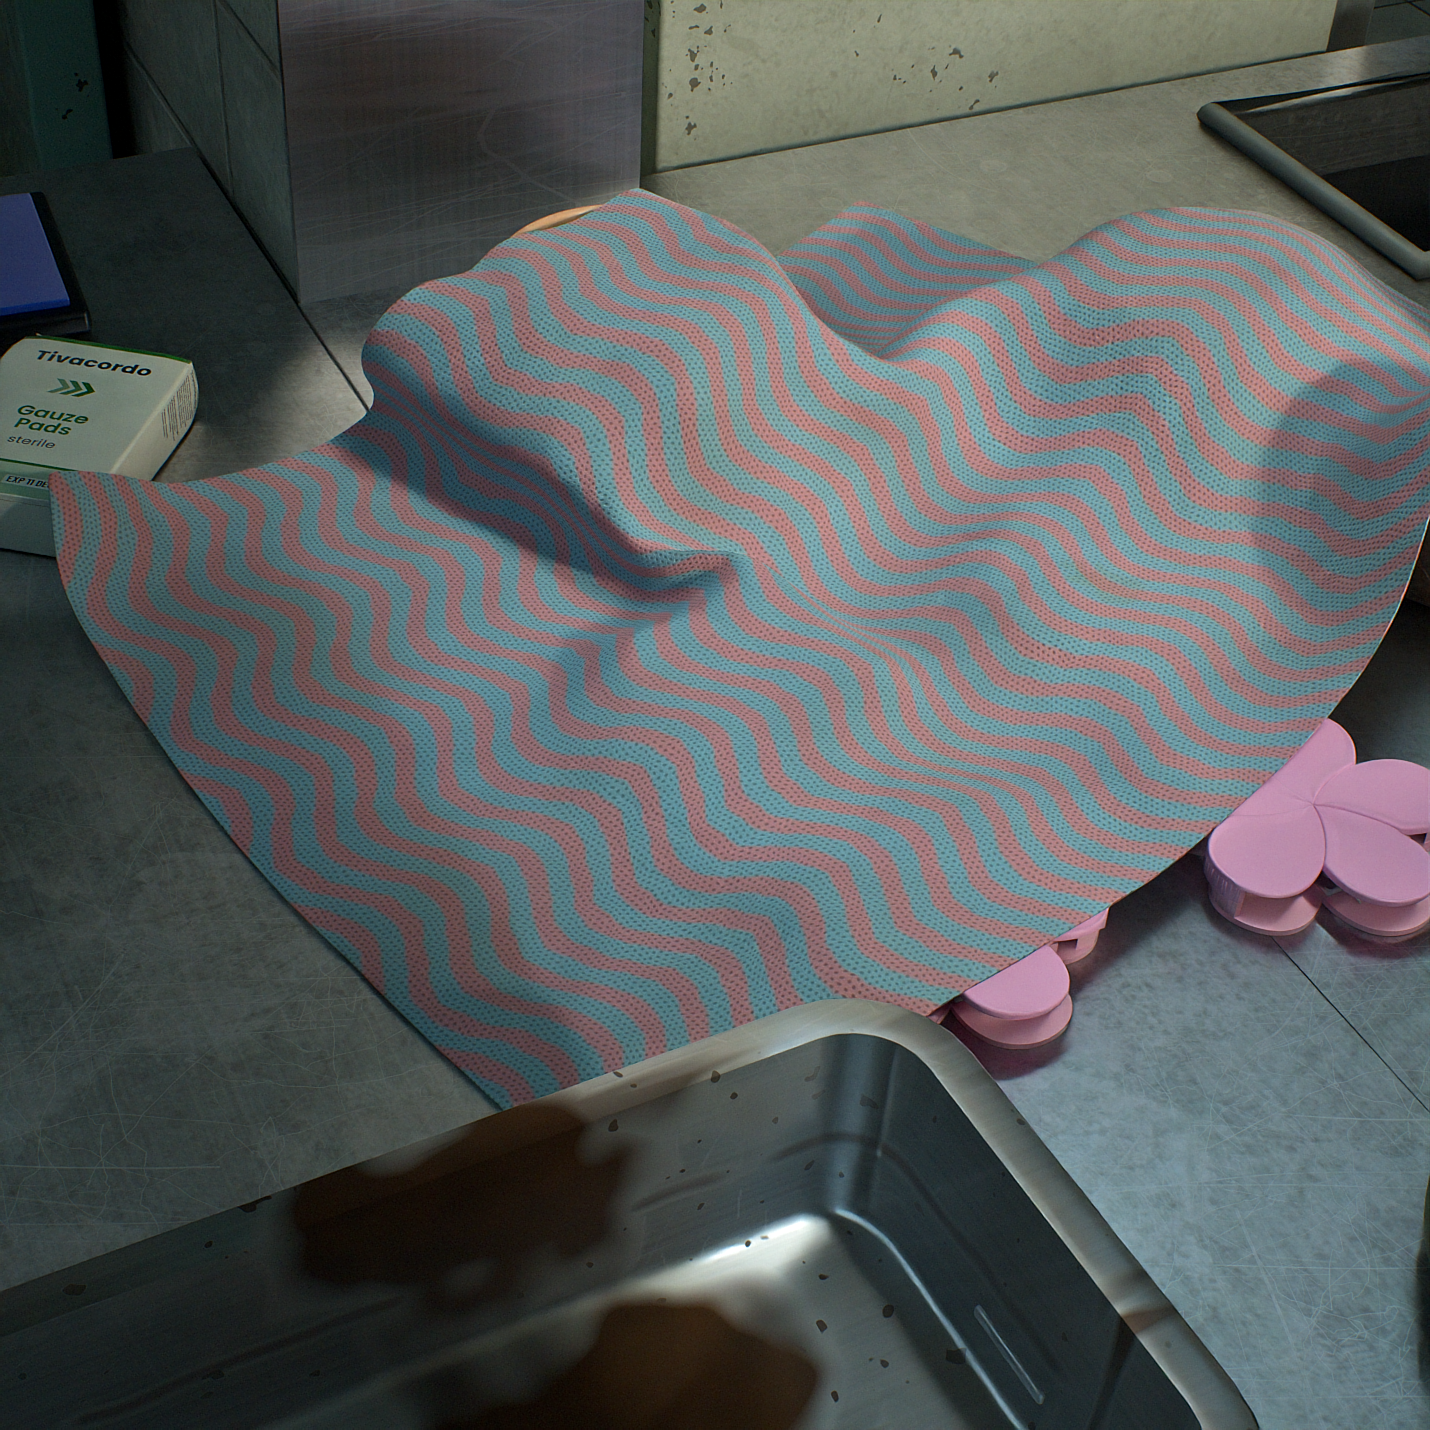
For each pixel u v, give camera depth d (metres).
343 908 0.717
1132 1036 0.693
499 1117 0.575
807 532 0.859
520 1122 0.574
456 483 0.884
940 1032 0.603
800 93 1.138
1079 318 0.887
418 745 0.775
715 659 0.790
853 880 0.712
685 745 0.756
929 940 0.694
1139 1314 0.539
